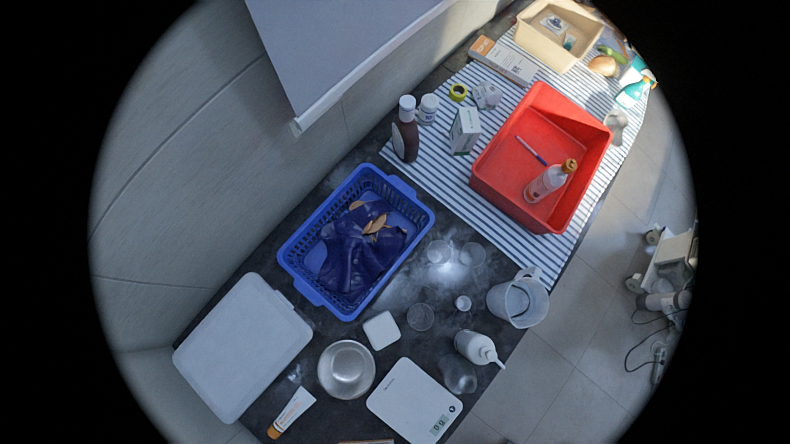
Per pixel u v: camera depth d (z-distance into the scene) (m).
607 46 0.990
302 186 0.774
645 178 1.833
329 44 0.411
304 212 0.810
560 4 1.014
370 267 0.701
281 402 0.684
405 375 0.696
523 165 0.865
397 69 0.755
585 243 1.693
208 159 0.441
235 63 0.362
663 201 1.796
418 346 0.731
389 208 0.764
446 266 0.785
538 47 0.941
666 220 1.759
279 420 0.647
